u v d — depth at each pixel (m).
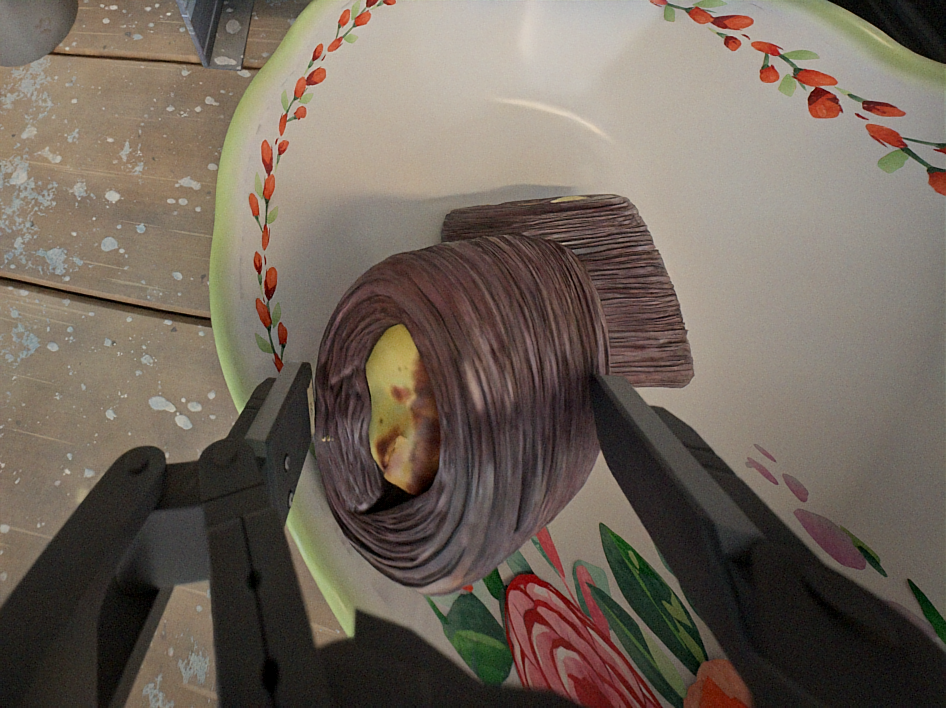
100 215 0.241
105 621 0.077
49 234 0.238
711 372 0.172
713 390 0.169
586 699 0.112
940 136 0.155
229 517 0.073
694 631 0.128
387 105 0.222
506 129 0.228
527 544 0.138
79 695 0.063
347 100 0.207
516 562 0.132
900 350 0.152
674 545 0.078
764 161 0.181
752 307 0.175
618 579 0.135
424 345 0.096
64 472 0.189
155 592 0.080
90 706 0.065
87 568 0.067
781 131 0.178
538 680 0.112
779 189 0.178
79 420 0.198
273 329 0.150
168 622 0.167
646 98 0.207
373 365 0.106
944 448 0.142
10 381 0.207
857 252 0.164
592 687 0.114
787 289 0.172
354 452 0.110
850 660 0.055
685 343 0.152
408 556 0.094
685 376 0.148
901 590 0.131
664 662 0.122
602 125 0.220
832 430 0.152
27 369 0.209
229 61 0.273
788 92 0.176
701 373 0.173
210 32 0.268
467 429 0.085
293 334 0.156
